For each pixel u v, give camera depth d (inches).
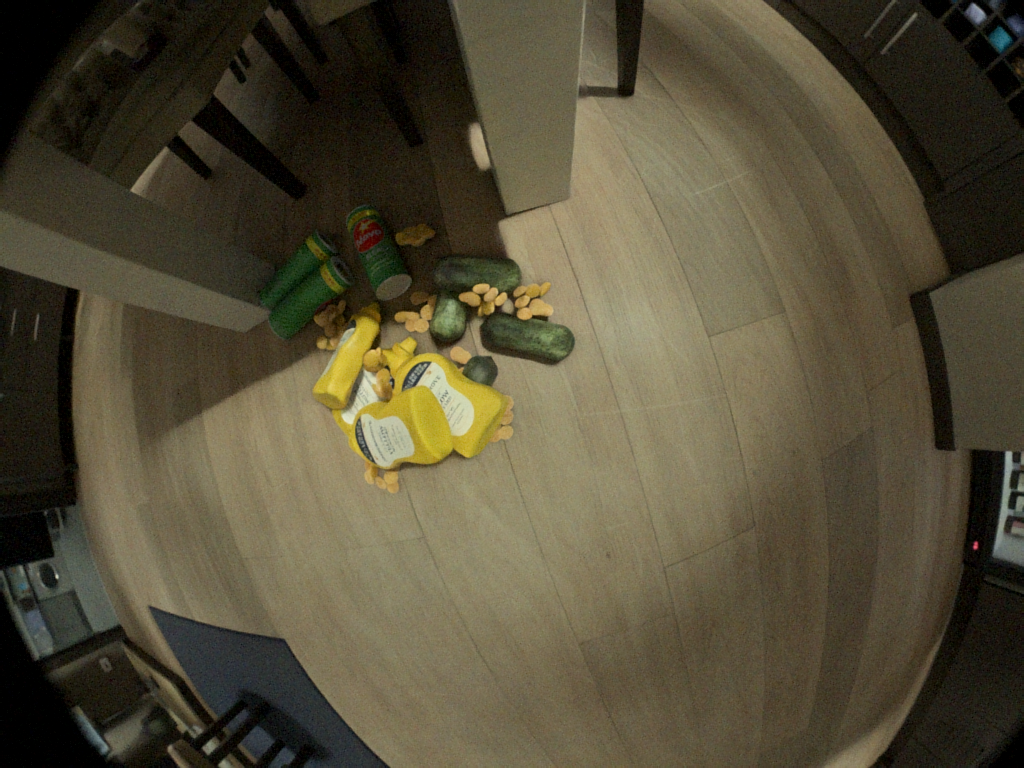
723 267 21.11
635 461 20.18
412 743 17.76
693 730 17.90
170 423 20.30
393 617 19.21
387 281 18.72
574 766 17.60
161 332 21.13
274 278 18.56
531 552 19.71
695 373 20.56
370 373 18.54
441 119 22.24
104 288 6.37
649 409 20.40
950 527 18.86
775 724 17.48
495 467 20.15
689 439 20.25
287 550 19.54
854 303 20.95
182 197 22.65
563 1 6.69
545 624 19.26
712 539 19.70
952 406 17.38
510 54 8.85
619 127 22.06
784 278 21.07
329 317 18.99
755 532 19.71
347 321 20.90
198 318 15.22
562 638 19.15
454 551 19.71
